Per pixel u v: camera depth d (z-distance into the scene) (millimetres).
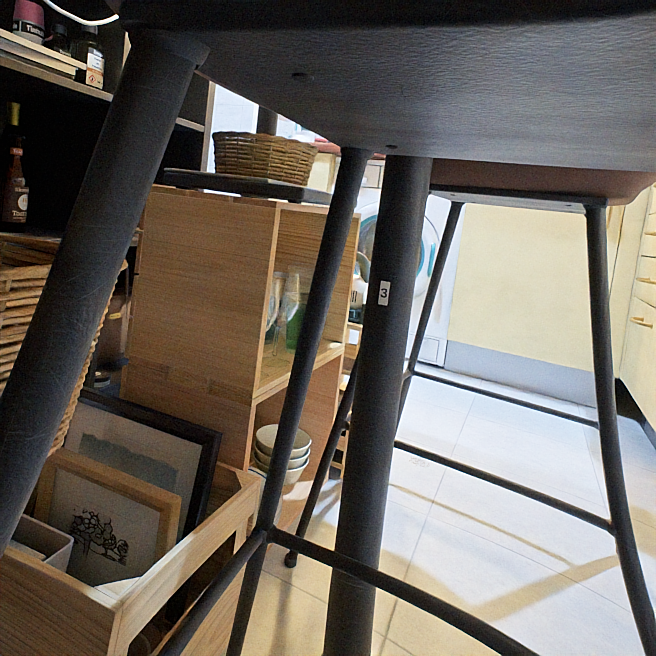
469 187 822
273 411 1183
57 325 189
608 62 167
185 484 761
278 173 862
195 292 810
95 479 733
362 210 2225
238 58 211
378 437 649
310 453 1143
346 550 664
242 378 773
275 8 169
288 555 869
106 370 1359
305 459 1079
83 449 842
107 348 1440
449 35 158
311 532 960
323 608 794
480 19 147
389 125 316
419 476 1220
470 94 222
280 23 170
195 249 810
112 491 729
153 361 845
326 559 532
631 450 1585
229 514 671
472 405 1756
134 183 194
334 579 678
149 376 844
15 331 363
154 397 840
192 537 601
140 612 533
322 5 163
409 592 502
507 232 1974
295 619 769
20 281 360
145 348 852
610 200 800
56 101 1296
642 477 1422
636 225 1806
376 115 290
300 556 894
